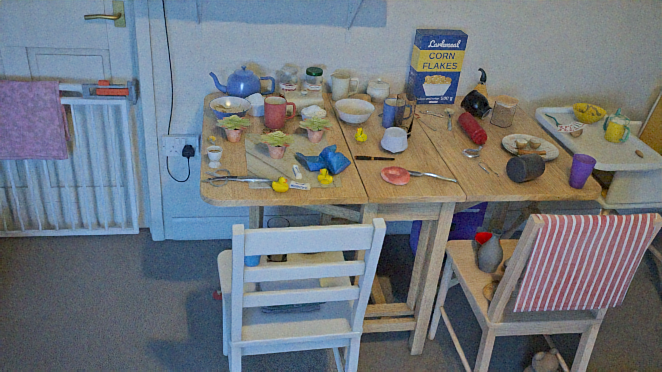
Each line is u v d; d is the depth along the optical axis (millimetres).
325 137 2098
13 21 2223
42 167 2542
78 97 2416
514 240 2167
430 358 2244
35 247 2601
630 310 2581
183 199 2640
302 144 2037
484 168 2006
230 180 1802
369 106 2238
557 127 2285
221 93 2362
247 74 2230
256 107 2173
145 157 2506
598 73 2654
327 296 1600
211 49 2315
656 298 2666
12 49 2274
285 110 2111
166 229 2706
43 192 2602
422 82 2383
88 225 2611
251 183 1791
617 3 2494
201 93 2401
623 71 2669
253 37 2318
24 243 2618
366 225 1461
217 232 2742
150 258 2604
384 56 2447
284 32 2328
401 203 1889
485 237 2095
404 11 2363
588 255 1615
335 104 2205
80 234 2617
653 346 2402
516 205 2968
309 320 1727
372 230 1464
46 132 2344
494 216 2302
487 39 2482
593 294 1689
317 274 1529
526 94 2649
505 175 1977
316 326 1709
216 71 2364
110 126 2389
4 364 2053
